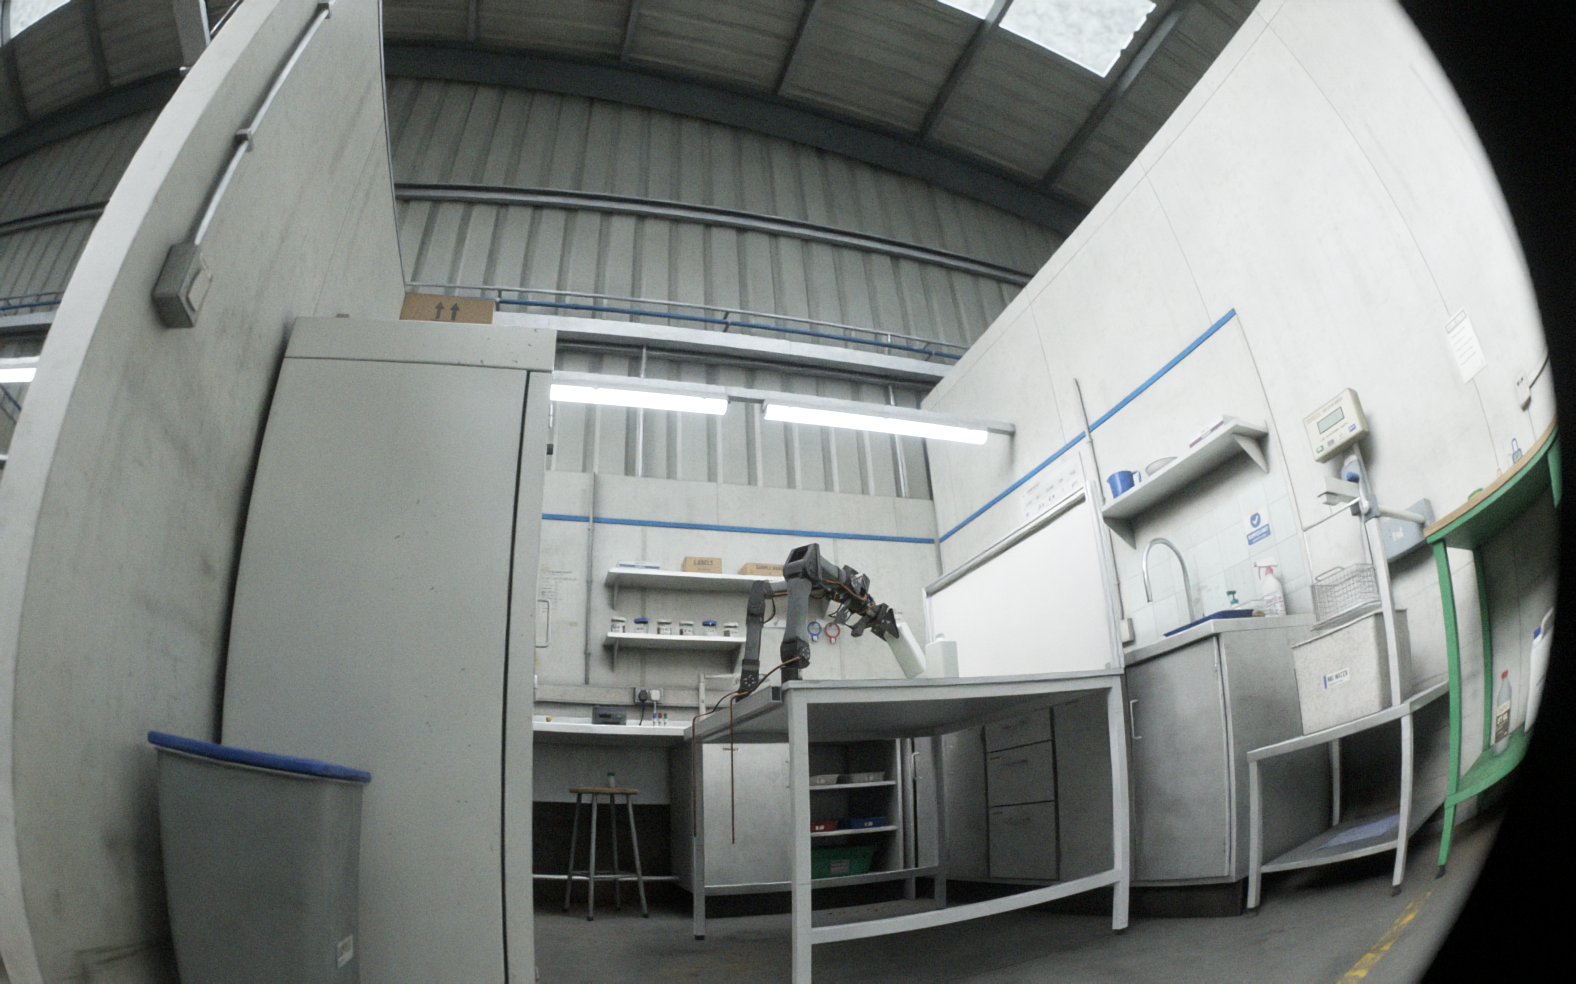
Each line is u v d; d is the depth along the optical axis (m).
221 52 0.921
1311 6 1.477
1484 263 0.990
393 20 5.327
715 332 4.905
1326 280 1.863
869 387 5.221
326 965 0.801
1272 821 1.597
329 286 1.799
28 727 0.558
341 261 1.872
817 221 5.727
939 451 4.892
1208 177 2.431
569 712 3.955
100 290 0.729
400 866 1.173
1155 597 2.829
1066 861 2.274
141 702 0.888
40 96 4.210
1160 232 2.796
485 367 1.567
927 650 2.379
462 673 1.331
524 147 5.417
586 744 3.867
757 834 3.278
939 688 1.906
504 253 5.002
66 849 0.588
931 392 5.035
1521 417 0.909
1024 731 2.681
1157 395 2.878
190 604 1.099
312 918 0.806
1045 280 3.732
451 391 1.526
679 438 4.772
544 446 1.528
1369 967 0.610
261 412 1.419
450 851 1.206
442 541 1.411
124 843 0.758
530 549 1.446
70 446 0.684
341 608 1.319
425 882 1.173
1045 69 5.222
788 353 4.968
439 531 1.416
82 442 0.714
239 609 1.267
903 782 3.548
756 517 4.607
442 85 5.570
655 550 4.392
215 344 1.131
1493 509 0.866
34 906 0.462
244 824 0.821
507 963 1.152
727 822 3.273
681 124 5.859
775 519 4.629
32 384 0.662
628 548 4.361
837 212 5.820
